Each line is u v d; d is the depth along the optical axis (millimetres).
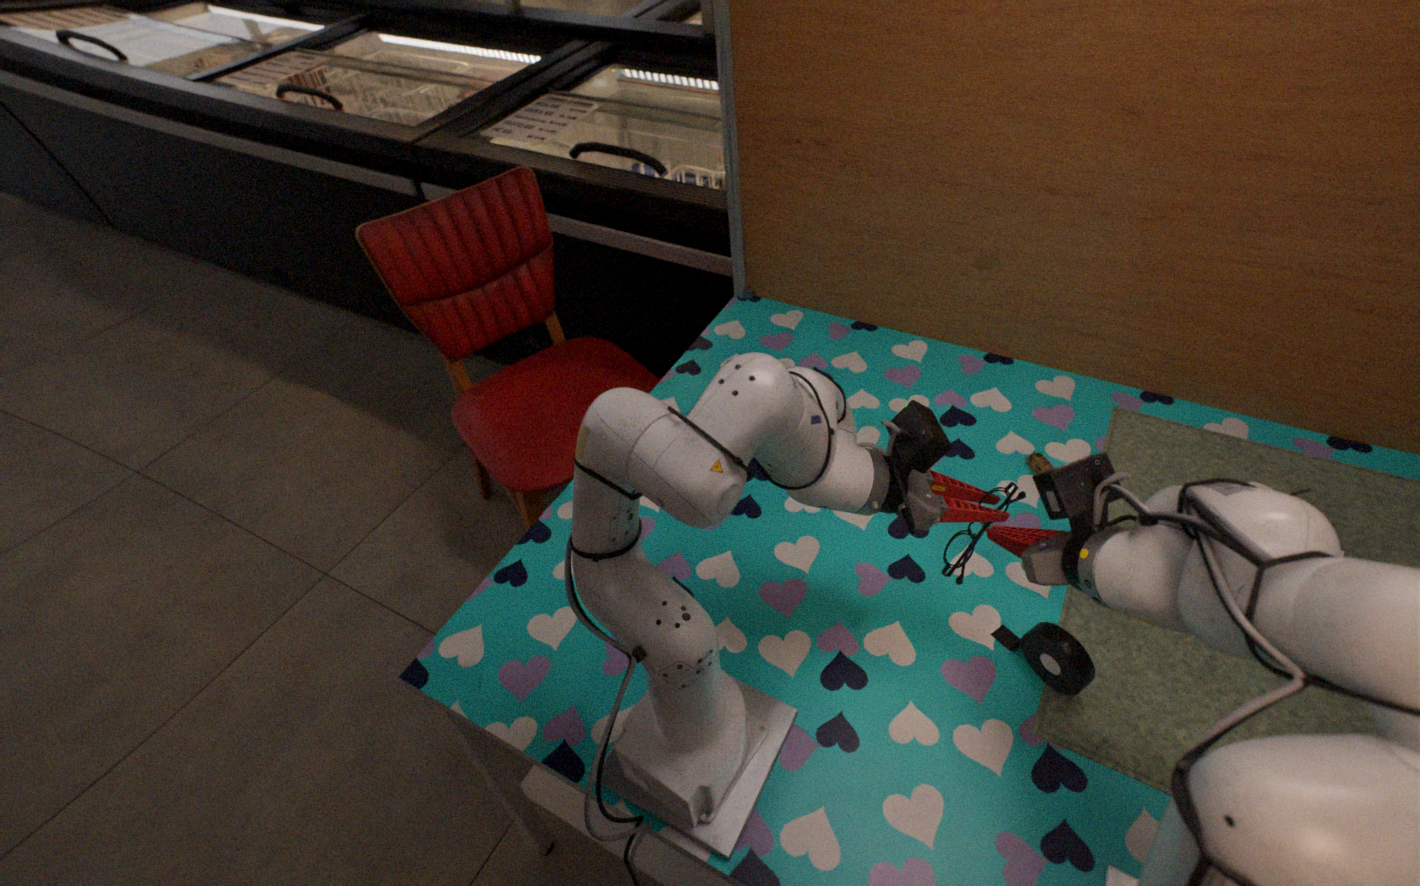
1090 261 1225
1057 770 882
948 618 1031
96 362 2822
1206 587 558
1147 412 1285
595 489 717
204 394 2644
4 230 3588
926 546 1118
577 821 1331
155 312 3046
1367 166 988
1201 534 574
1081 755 892
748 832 857
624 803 889
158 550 2147
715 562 1122
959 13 1091
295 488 2283
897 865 824
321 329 2882
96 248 3453
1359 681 447
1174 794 455
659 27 2539
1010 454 1238
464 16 2858
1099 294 1253
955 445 1261
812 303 1557
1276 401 1225
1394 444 1188
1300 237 1065
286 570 2062
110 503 2295
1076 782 872
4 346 2923
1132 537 680
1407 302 1063
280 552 2109
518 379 1830
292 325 2915
